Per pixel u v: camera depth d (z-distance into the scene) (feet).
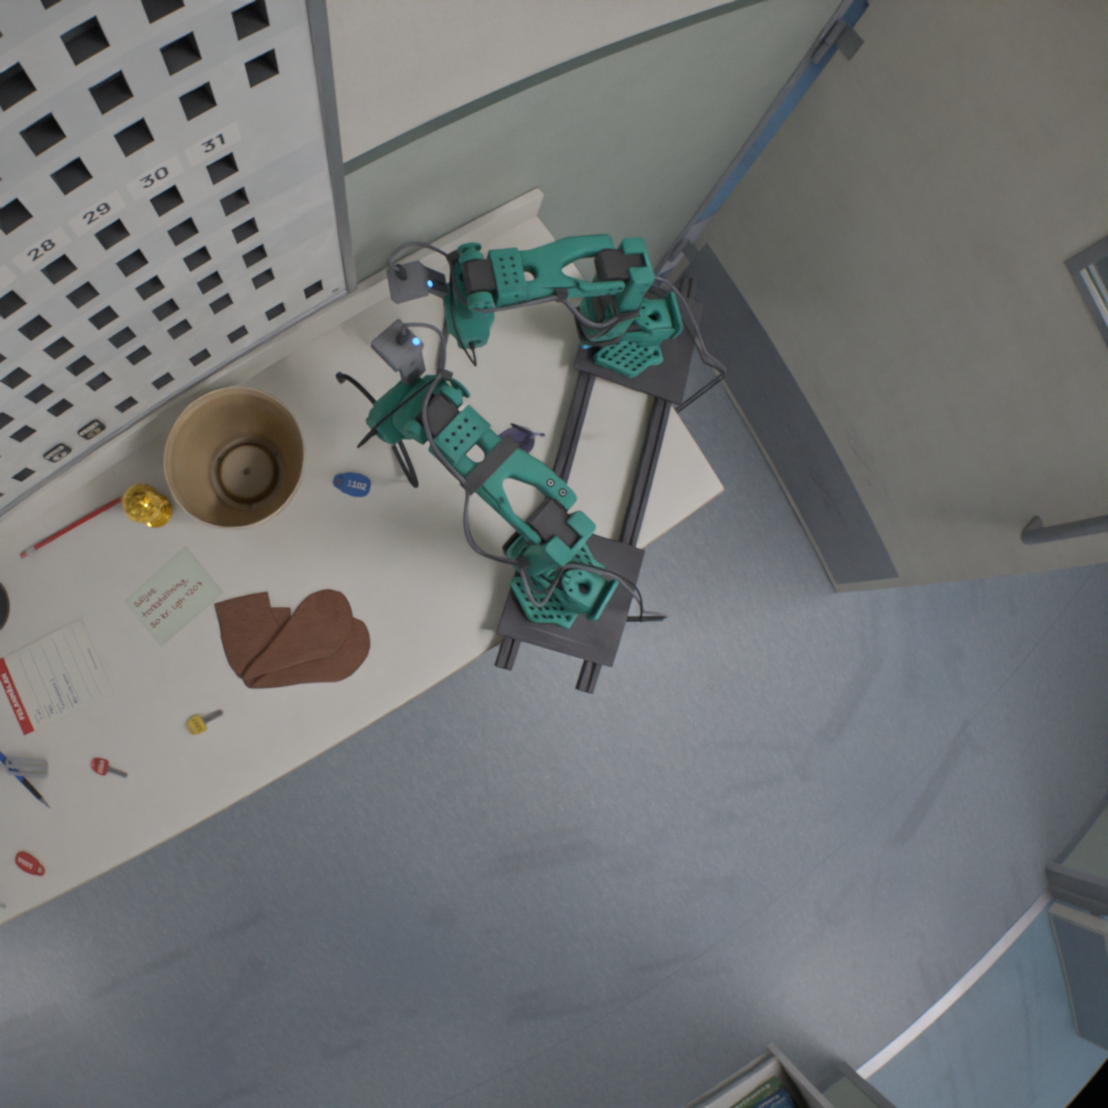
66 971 5.692
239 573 3.248
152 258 1.901
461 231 3.248
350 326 3.391
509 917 5.825
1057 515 3.250
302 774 5.982
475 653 3.211
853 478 5.190
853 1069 5.322
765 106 3.770
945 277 3.372
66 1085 5.500
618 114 2.978
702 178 4.491
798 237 4.423
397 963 5.764
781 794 5.957
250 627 3.204
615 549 3.184
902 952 5.703
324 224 2.273
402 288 2.642
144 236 1.790
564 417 3.344
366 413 3.340
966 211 2.977
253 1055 5.614
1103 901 4.735
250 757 3.146
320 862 5.884
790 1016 5.641
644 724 6.046
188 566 3.247
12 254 1.525
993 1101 5.299
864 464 4.976
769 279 4.977
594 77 2.562
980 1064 5.417
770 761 5.998
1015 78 2.212
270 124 1.665
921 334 3.790
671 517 3.291
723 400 6.408
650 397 3.360
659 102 3.056
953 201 3.027
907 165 3.197
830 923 5.775
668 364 3.291
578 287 2.505
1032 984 5.552
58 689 3.167
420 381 2.609
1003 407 3.381
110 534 3.265
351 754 6.007
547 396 3.356
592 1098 5.552
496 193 3.131
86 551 3.254
